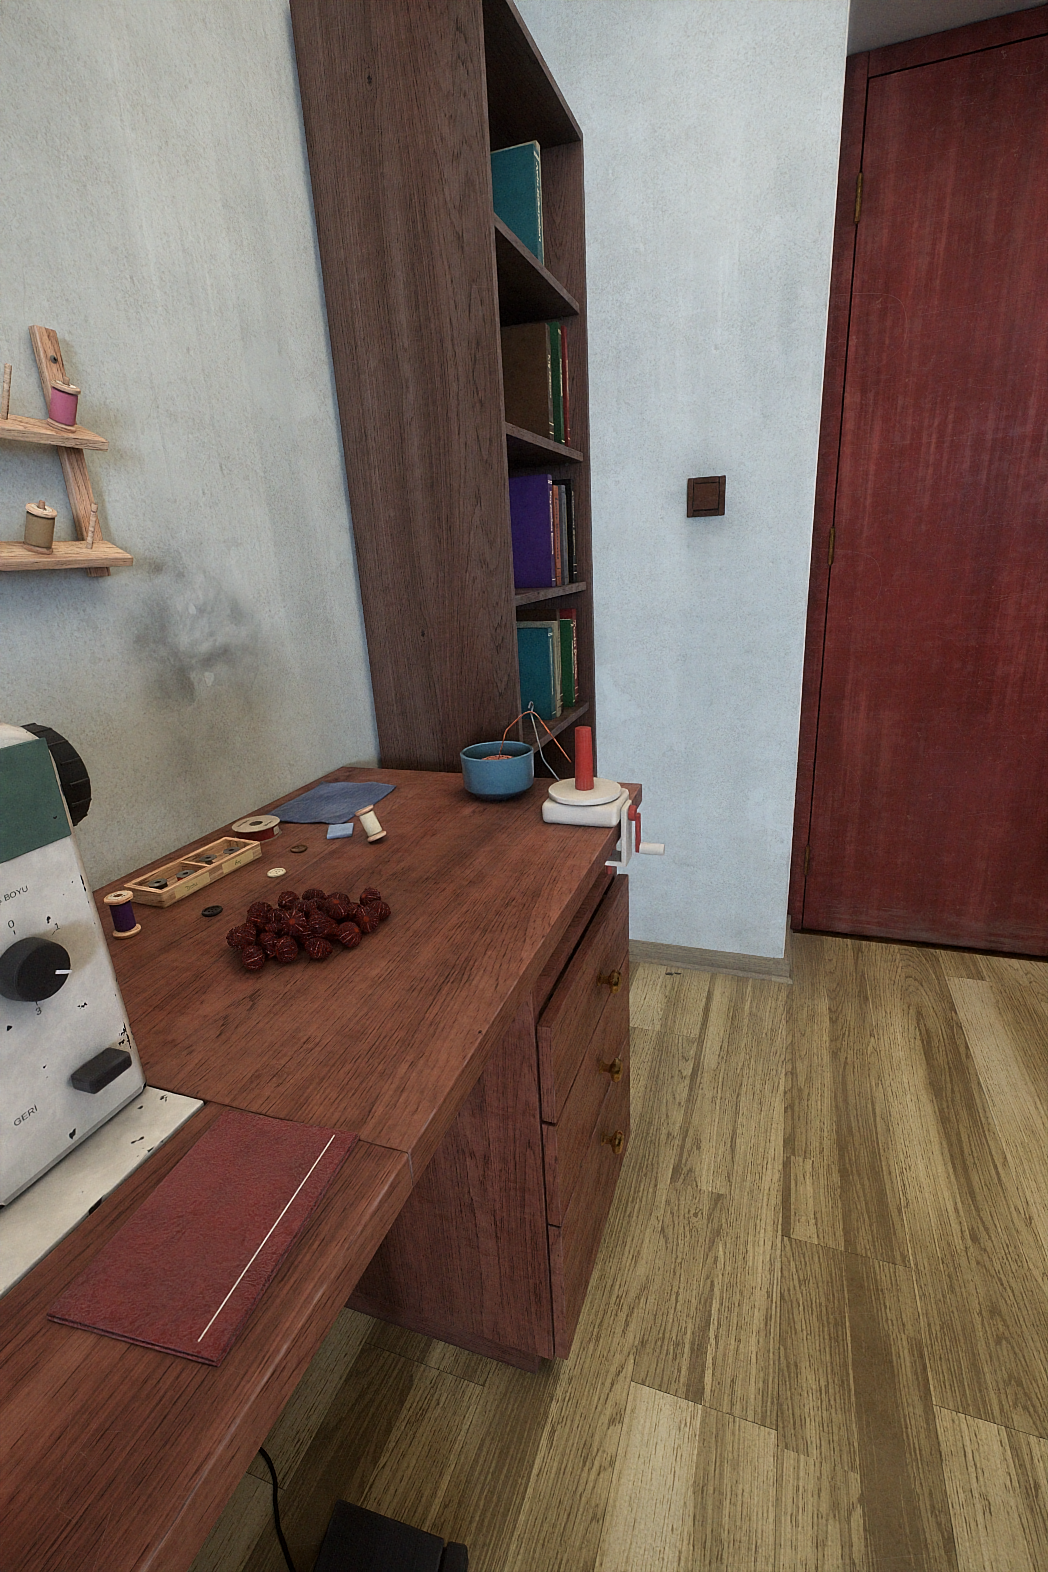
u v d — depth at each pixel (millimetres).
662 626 1703
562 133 1400
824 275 1389
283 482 1120
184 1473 291
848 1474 878
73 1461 296
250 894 804
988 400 1576
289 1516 867
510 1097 840
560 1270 907
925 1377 975
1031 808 1800
